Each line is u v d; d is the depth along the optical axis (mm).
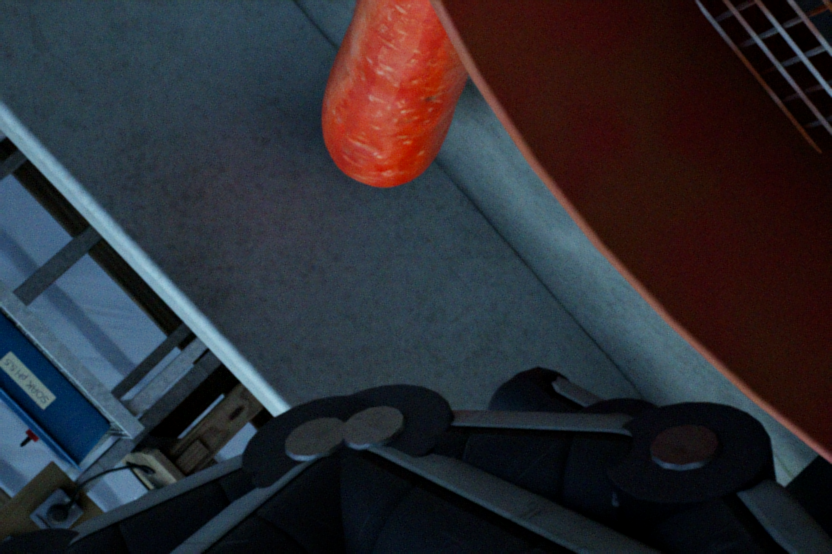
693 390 428
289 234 421
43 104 398
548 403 201
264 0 426
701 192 249
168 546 130
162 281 406
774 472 120
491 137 400
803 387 241
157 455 2505
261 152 421
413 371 431
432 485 125
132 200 404
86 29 405
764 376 242
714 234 248
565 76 237
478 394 438
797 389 241
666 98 248
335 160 388
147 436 2782
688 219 247
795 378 242
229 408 2592
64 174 398
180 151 411
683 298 243
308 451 136
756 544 109
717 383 411
